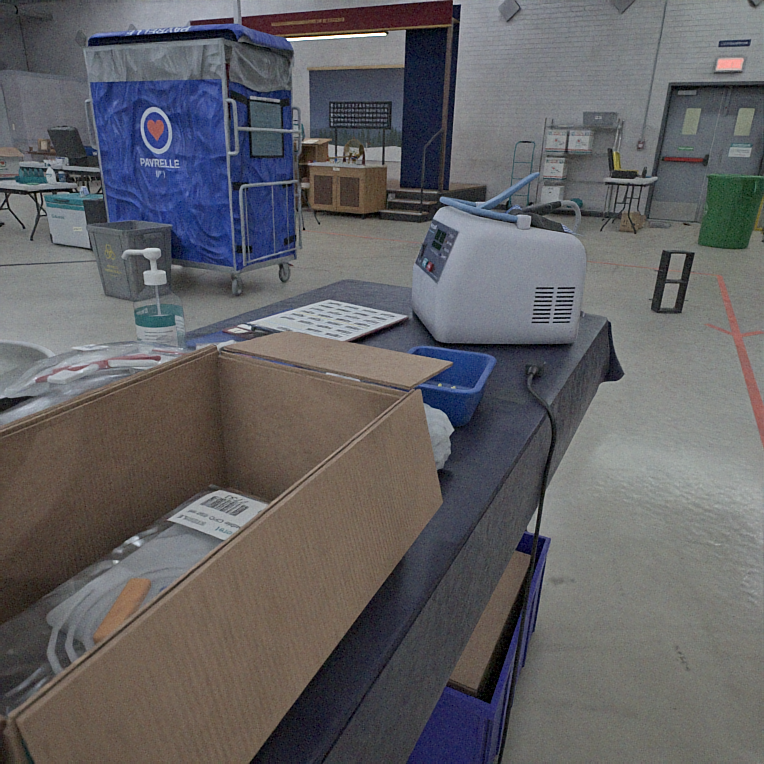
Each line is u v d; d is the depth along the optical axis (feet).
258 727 0.971
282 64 13.733
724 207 23.776
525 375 3.198
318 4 37.968
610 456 7.435
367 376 1.657
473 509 2.003
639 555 5.626
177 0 42.743
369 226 27.426
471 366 2.924
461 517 1.957
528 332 3.592
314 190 30.461
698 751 3.797
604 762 3.710
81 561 1.540
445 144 29.907
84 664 0.725
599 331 4.048
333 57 38.634
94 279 15.700
